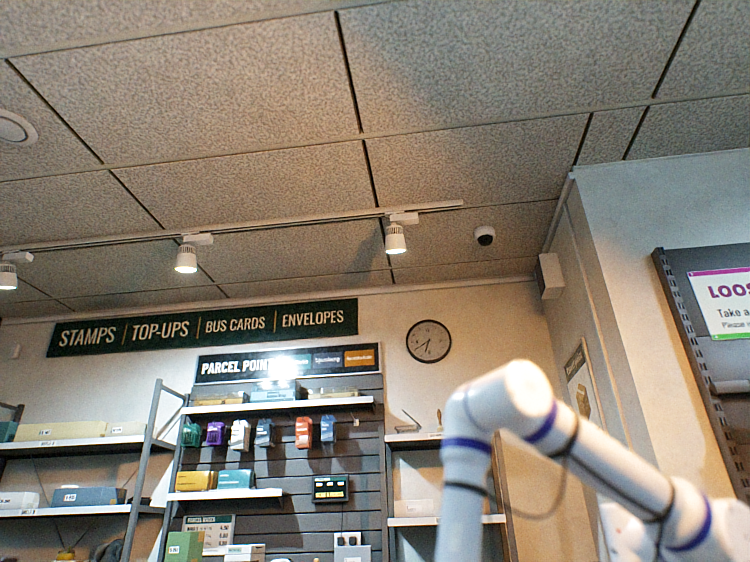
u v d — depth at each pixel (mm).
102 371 3364
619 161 2291
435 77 1837
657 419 1755
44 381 3387
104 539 2838
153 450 3034
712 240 2057
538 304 3170
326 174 2310
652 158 2274
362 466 2818
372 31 1662
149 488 2942
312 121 2014
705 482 1642
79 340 3458
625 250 2089
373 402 2872
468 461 1027
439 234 2808
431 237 2834
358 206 2543
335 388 2910
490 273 3254
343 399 2849
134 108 1927
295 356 3194
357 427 2928
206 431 3041
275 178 2325
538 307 3160
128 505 2527
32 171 2234
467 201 2534
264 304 3445
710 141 2188
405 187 2417
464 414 1061
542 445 996
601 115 2032
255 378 3158
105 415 3205
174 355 3348
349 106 1949
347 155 2198
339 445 2892
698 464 1670
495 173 2342
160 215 2563
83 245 2737
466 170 2316
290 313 3335
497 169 2316
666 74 1855
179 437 3027
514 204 2574
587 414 2390
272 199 2469
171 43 1679
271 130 2052
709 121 2079
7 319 3676
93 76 1789
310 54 1733
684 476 1658
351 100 1922
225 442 2991
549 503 2621
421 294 3317
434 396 2976
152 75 1792
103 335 3451
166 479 2954
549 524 2575
